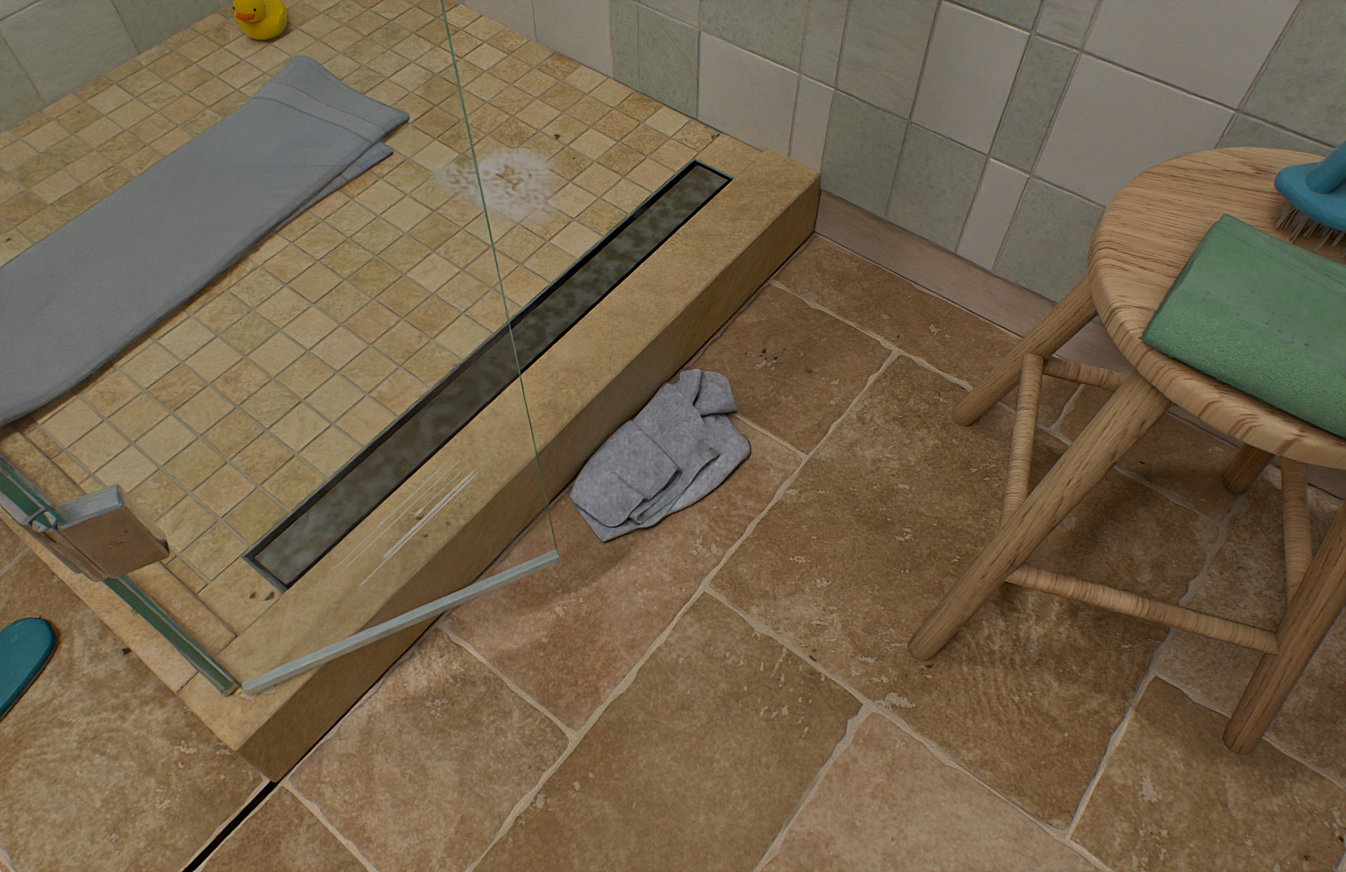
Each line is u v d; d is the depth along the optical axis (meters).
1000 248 1.124
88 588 0.908
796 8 1.080
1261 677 0.838
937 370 1.182
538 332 1.097
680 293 1.111
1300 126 0.829
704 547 1.047
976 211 1.109
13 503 0.583
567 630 0.994
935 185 1.122
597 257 1.163
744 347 1.206
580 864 0.866
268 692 0.847
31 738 0.938
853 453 1.113
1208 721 0.931
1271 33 0.795
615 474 1.074
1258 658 0.966
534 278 1.144
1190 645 0.975
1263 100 0.834
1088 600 0.838
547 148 1.275
